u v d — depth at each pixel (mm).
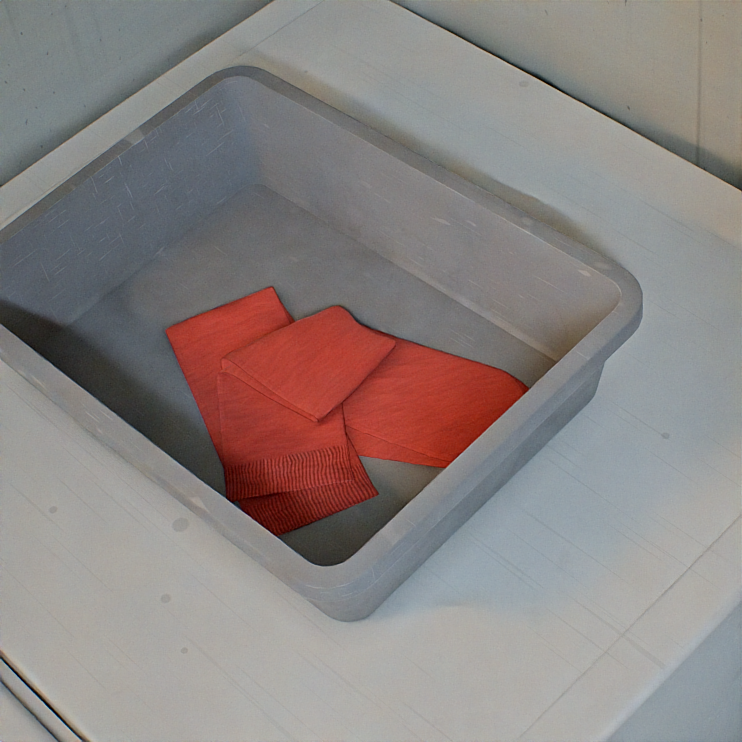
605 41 1302
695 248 1192
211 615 1019
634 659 981
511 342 1142
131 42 1454
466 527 1050
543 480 1070
